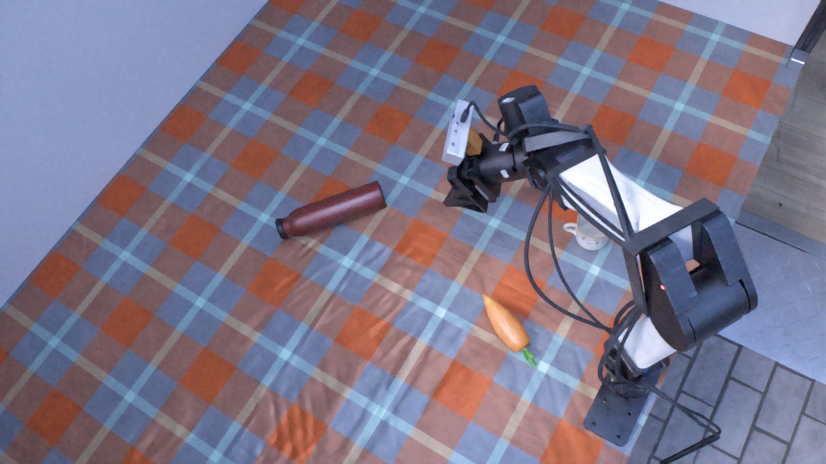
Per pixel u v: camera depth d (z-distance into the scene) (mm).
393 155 1234
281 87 1336
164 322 1131
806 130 2121
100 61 1135
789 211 2003
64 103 1108
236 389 1065
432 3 1395
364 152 1244
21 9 970
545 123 807
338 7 1419
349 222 1180
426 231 1157
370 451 1000
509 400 1013
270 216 1203
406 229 1162
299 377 1063
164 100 1309
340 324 1096
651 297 659
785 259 1939
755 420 1770
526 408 1005
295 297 1126
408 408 1023
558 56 1298
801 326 1856
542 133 836
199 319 1126
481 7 1376
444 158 861
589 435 978
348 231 1172
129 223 1228
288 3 1440
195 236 1201
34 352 1131
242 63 1376
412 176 1210
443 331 1073
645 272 643
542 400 1008
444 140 1237
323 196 1210
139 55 1204
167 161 1283
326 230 1178
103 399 1080
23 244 1160
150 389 1080
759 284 1919
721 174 1147
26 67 1018
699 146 1176
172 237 1205
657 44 1287
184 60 1309
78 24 1066
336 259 1150
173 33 1253
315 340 1088
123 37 1155
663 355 774
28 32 996
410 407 1024
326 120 1287
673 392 1824
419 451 993
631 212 677
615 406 983
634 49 1287
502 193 1175
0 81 991
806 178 2046
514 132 824
